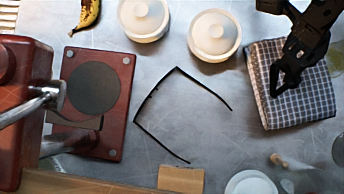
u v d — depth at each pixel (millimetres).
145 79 890
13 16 1257
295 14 656
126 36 889
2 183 431
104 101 879
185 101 884
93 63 878
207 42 801
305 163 867
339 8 577
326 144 861
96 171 909
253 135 875
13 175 432
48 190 445
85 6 858
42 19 904
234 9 865
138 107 894
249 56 838
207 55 815
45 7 902
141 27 813
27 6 905
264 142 873
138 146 898
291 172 871
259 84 808
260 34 863
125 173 903
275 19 858
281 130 869
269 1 653
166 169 858
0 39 424
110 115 882
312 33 641
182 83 883
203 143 885
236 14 865
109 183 442
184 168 862
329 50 849
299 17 641
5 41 423
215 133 882
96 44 895
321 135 861
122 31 889
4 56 403
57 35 902
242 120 875
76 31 898
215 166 885
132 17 811
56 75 907
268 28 860
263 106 820
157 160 896
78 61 882
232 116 877
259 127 873
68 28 899
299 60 626
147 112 893
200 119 883
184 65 881
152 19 809
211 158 885
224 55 811
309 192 844
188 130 887
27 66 425
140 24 811
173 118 888
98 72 878
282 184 874
